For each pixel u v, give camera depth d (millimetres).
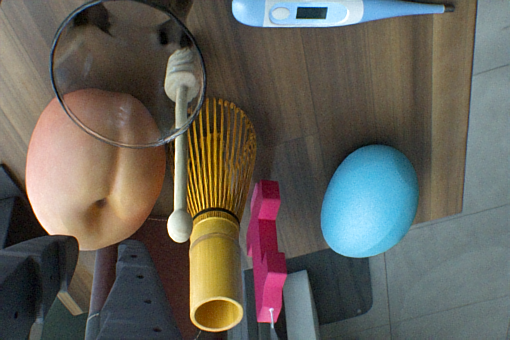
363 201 346
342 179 359
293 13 297
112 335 95
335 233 367
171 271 383
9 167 365
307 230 440
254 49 323
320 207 423
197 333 358
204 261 291
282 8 293
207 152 345
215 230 301
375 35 325
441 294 2446
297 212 424
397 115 368
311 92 348
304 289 2152
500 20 1528
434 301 2480
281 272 341
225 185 316
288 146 377
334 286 2300
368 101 358
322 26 305
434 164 403
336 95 352
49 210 281
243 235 436
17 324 116
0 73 317
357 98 355
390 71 343
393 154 353
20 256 120
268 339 1971
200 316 298
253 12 291
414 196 351
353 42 327
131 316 102
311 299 2177
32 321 124
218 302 308
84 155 275
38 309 125
